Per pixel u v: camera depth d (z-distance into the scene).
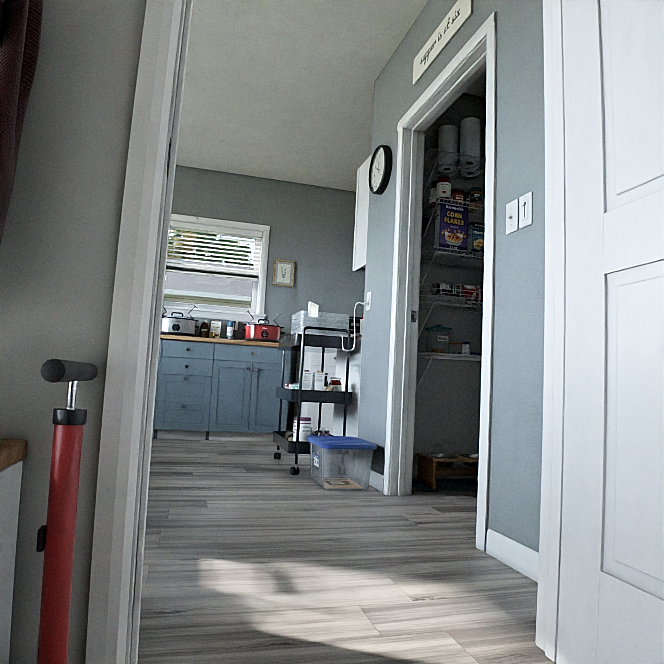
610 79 1.022
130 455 0.841
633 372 0.914
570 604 1.013
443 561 1.729
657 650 0.806
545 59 1.298
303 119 4.137
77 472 0.700
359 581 1.517
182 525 1.986
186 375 4.627
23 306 0.829
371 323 3.244
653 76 0.907
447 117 3.568
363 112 3.980
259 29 3.064
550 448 1.181
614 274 0.983
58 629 0.669
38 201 0.848
